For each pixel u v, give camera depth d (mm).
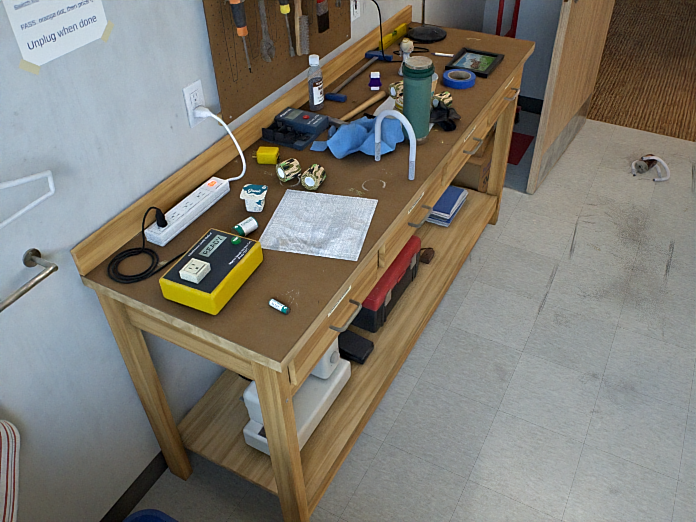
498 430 2074
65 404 1494
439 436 2063
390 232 1521
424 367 2294
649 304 2516
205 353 1386
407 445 2040
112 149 1389
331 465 1803
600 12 3012
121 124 1390
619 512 1836
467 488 1915
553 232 2901
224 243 1356
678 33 4864
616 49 4616
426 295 2349
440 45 2380
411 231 1734
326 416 1936
